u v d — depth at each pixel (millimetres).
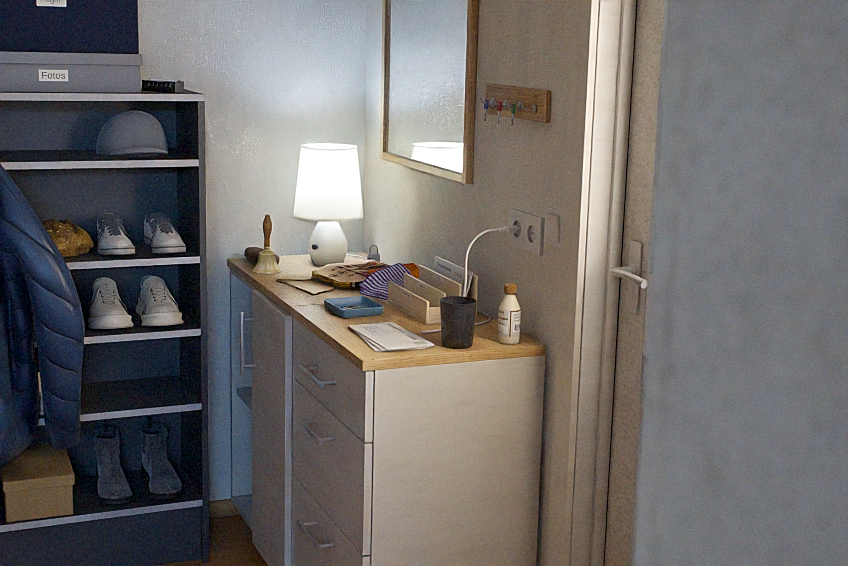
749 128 434
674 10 476
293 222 3668
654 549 511
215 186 3554
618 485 2595
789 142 415
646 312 2458
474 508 2676
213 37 3468
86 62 3062
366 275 3164
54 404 3018
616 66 2452
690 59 465
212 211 3565
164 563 3418
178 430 3632
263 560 3459
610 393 2587
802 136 409
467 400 2617
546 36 2619
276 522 3154
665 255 491
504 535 2721
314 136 3641
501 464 2682
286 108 3591
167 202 3486
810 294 409
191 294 3385
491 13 2858
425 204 3291
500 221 2873
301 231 3683
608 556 2651
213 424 3694
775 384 429
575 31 2472
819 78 400
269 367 3136
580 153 2479
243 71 3520
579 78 2467
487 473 2672
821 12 397
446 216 3165
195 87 3476
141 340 3535
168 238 3244
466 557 2693
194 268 3329
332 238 3451
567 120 2554
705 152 459
